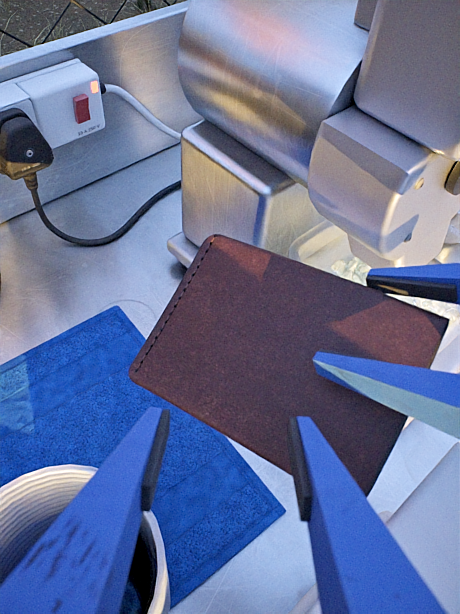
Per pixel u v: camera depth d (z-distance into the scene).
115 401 0.465
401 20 0.287
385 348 0.179
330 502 0.099
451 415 0.140
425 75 0.292
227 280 0.210
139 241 0.596
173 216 0.625
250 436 0.185
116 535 0.086
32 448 0.433
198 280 0.217
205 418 0.193
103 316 0.521
